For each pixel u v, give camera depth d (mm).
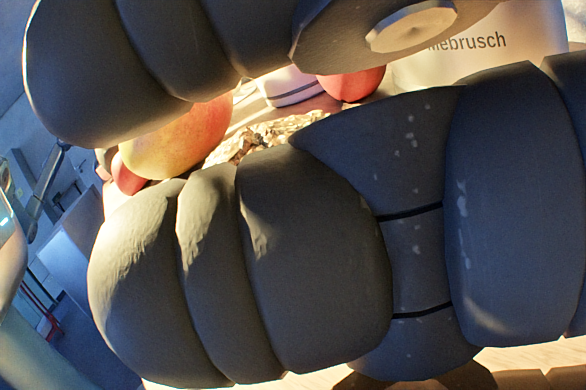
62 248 1149
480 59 104
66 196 3047
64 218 1174
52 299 2627
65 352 1696
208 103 263
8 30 1021
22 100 2268
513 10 78
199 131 261
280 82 309
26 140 2442
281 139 147
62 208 3008
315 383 79
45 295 2501
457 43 108
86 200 1360
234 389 88
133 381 1207
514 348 53
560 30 75
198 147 272
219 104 274
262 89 338
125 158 265
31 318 2281
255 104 426
